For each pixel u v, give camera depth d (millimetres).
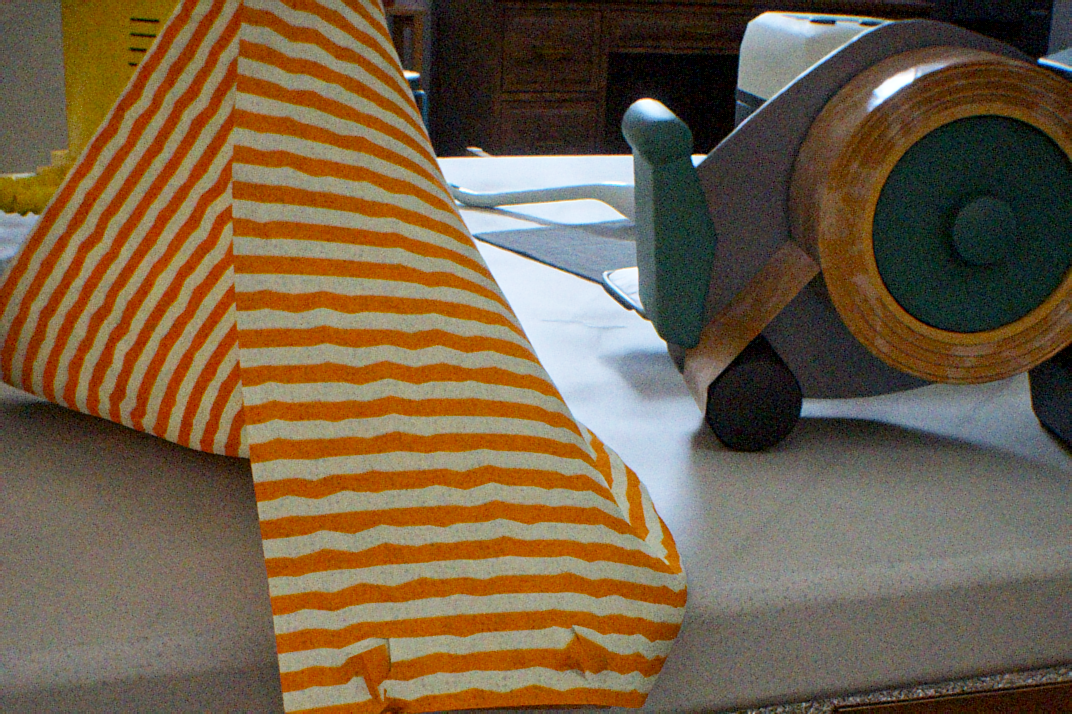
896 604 446
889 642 451
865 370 575
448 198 406
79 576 419
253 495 478
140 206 475
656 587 385
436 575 355
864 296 511
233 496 477
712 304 560
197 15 459
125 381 491
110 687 380
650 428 551
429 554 357
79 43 693
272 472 357
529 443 373
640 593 378
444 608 352
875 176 493
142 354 482
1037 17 3953
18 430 528
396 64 413
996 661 468
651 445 534
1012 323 521
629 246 831
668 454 526
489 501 364
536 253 804
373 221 381
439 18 3813
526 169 1069
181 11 461
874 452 537
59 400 526
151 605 403
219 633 391
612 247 826
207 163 464
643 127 485
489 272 400
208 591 413
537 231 860
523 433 374
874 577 443
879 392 579
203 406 476
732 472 512
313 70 385
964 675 468
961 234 497
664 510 478
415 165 398
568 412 391
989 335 519
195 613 400
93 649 381
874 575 444
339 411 363
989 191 499
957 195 499
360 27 401
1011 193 500
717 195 543
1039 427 572
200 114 463
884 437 553
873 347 519
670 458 523
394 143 395
